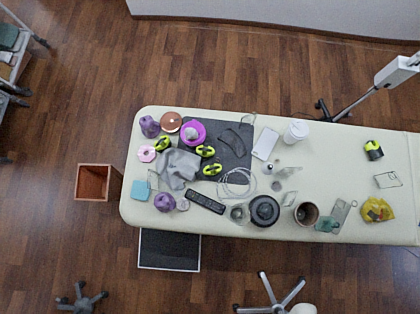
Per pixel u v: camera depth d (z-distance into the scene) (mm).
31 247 1595
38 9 2106
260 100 1853
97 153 1760
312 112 1830
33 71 1942
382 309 1488
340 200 1022
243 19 1970
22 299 1514
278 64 1933
